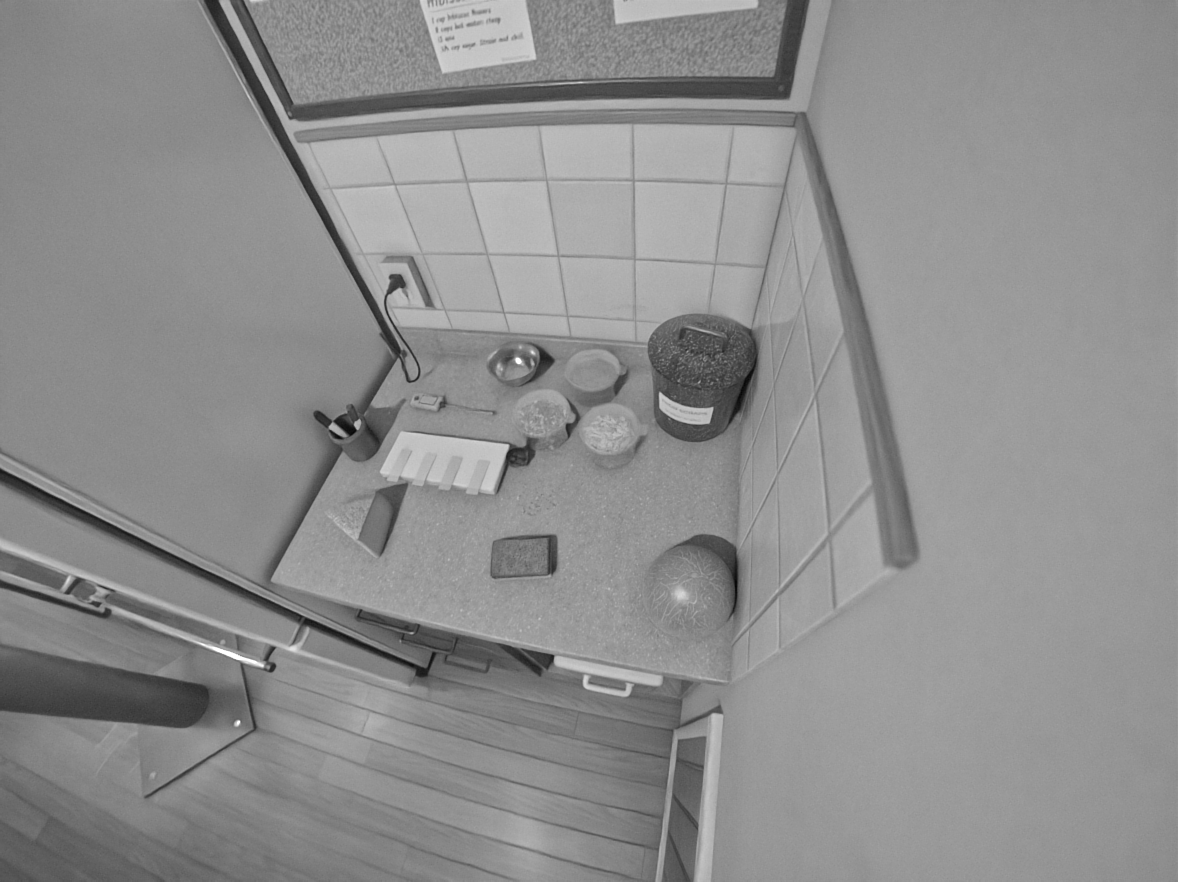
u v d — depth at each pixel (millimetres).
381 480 935
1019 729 141
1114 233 126
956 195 219
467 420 1010
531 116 656
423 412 1036
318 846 1258
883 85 323
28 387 458
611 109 635
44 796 1356
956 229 218
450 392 1065
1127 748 104
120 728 1483
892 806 208
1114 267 126
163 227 579
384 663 1268
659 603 678
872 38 349
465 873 1204
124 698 1223
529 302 975
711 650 693
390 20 578
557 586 776
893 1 308
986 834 146
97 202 497
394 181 792
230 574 755
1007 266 177
